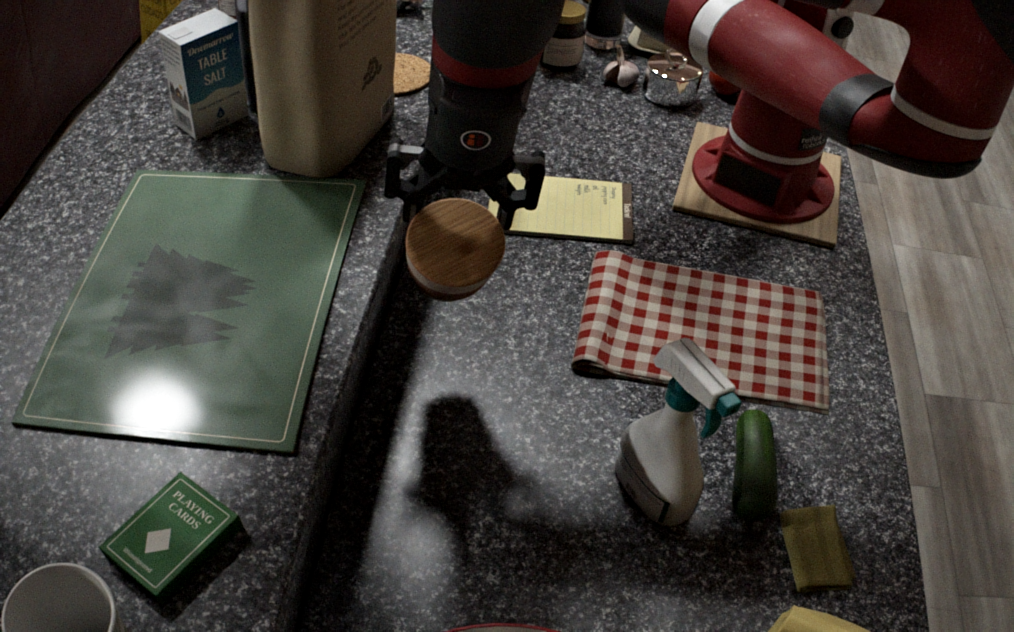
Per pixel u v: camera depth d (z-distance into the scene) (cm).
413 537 89.7
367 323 83.1
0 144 219.0
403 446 96.8
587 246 121.7
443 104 67.1
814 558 92.7
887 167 303.8
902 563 95.2
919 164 82.9
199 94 92.5
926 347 247.5
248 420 72.3
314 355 77.9
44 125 243.8
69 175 90.0
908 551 96.4
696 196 130.3
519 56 65.4
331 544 87.6
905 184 298.7
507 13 61.5
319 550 87.1
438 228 85.1
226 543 65.1
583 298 115.1
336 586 84.7
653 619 87.4
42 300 77.9
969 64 74.5
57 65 241.8
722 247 125.3
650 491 91.5
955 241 281.9
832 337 116.7
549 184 128.1
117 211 86.5
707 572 91.7
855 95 86.0
